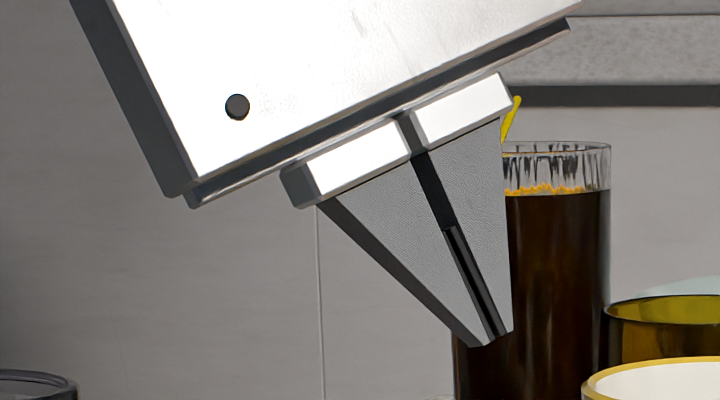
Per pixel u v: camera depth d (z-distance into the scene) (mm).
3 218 1398
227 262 1347
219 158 439
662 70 1179
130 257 1371
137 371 1389
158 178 467
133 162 1354
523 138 1259
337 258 1319
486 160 479
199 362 1371
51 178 1378
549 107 1249
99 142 1359
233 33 441
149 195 1355
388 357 1323
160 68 434
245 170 454
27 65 1365
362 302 1320
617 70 1188
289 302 1338
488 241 480
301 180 461
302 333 1340
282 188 1321
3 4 1360
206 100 438
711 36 1165
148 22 432
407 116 469
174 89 435
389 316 1316
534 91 1250
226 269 1348
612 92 1233
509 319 484
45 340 1408
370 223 466
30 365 1417
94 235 1376
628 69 1186
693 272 1242
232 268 1346
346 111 453
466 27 466
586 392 514
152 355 1382
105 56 455
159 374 1383
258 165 456
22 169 1384
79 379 1406
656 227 1243
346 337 1330
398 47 458
